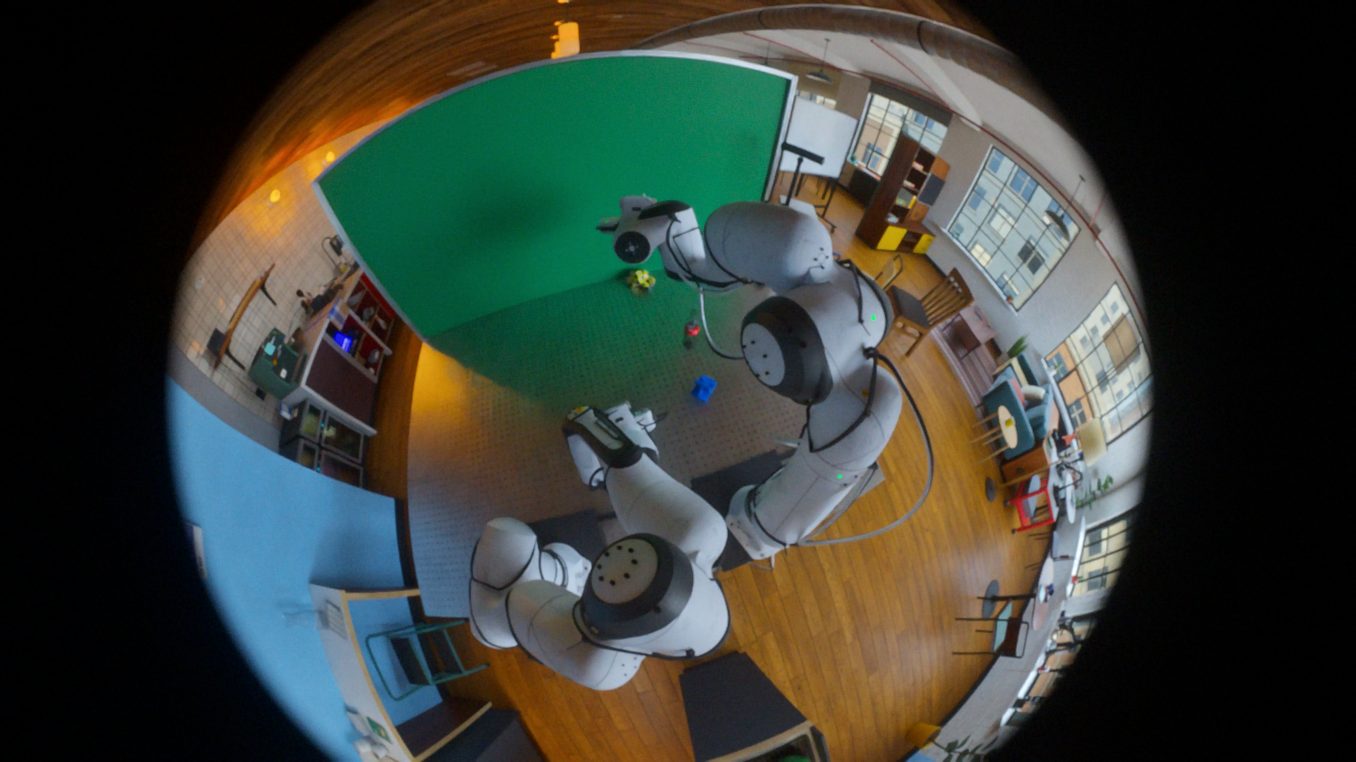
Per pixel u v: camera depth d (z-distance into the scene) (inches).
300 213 29.75
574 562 24.28
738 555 27.29
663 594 7.31
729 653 45.37
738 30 48.75
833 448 11.15
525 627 9.11
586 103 20.85
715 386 38.38
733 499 29.94
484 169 23.72
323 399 43.88
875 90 83.98
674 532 11.80
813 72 76.90
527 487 31.33
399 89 31.09
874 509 60.76
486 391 37.39
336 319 50.85
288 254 30.42
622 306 45.17
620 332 42.53
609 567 8.34
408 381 77.49
